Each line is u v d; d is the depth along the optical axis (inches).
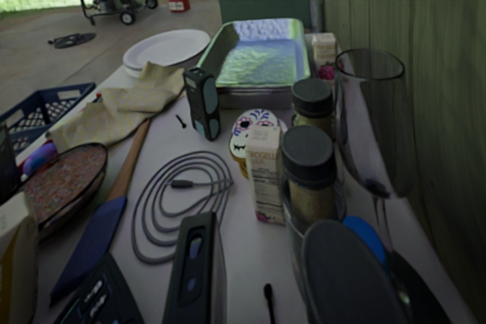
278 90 18.75
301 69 21.42
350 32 32.58
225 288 9.83
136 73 26.36
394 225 13.21
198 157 17.20
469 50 10.83
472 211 13.59
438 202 16.23
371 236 9.39
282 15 107.35
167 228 13.79
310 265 7.40
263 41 30.37
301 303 11.56
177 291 8.14
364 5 24.80
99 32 135.76
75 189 15.36
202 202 14.69
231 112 20.79
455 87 12.02
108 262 12.75
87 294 12.23
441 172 14.89
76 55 112.11
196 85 17.37
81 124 20.54
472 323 11.74
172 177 16.19
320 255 7.52
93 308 11.91
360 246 7.65
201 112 17.92
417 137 16.56
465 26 10.84
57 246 14.85
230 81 23.65
